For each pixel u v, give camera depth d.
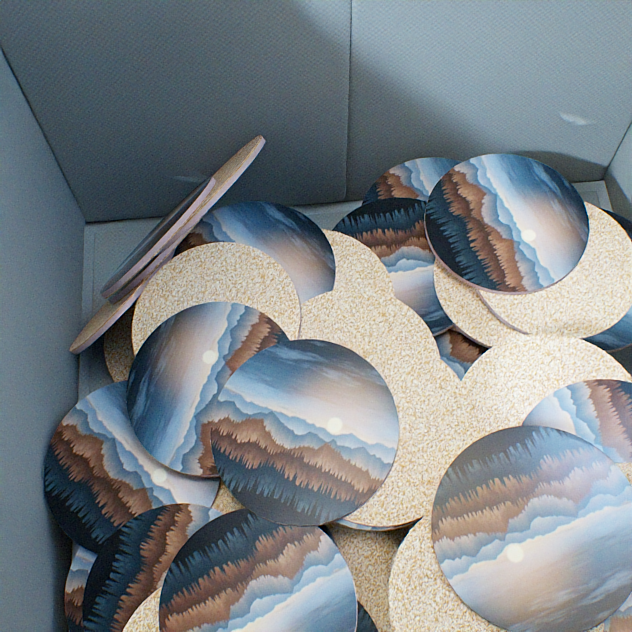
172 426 0.352
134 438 0.360
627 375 0.339
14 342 0.336
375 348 0.349
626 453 0.324
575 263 0.384
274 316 0.365
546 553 0.304
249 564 0.325
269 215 0.400
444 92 0.397
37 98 0.377
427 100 0.401
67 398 0.405
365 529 0.327
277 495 0.330
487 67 0.384
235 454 0.338
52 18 0.336
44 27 0.340
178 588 0.325
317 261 0.388
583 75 0.394
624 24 0.366
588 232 0.391
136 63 0.363
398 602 0.307
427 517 0.317
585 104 0.413
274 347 0.351
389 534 0.385
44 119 0.391
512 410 0.339
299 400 0.342
